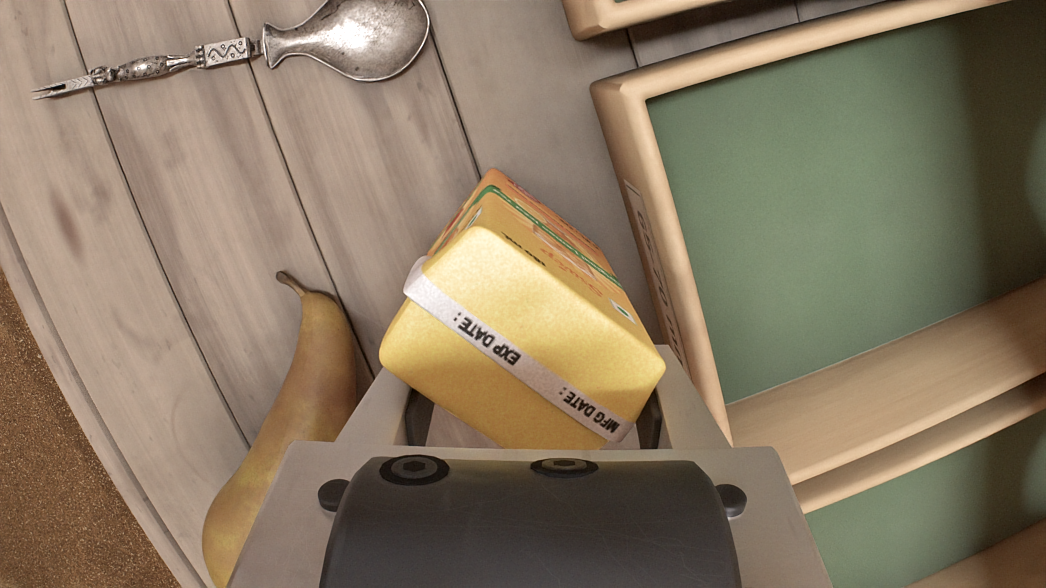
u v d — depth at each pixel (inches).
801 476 8.38
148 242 9.45
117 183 9.12
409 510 2.68
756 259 9.64
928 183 9.40
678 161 9.15
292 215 9.45
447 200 9.50
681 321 7.90
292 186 9.35
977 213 9.60
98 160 8.99
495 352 5.76
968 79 8.92
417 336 5.74
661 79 6.76
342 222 9.52
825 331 10.06
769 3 8.83
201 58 8.33
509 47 8.90
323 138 9.14
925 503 11.35
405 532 2.58
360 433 5.55
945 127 9.14
